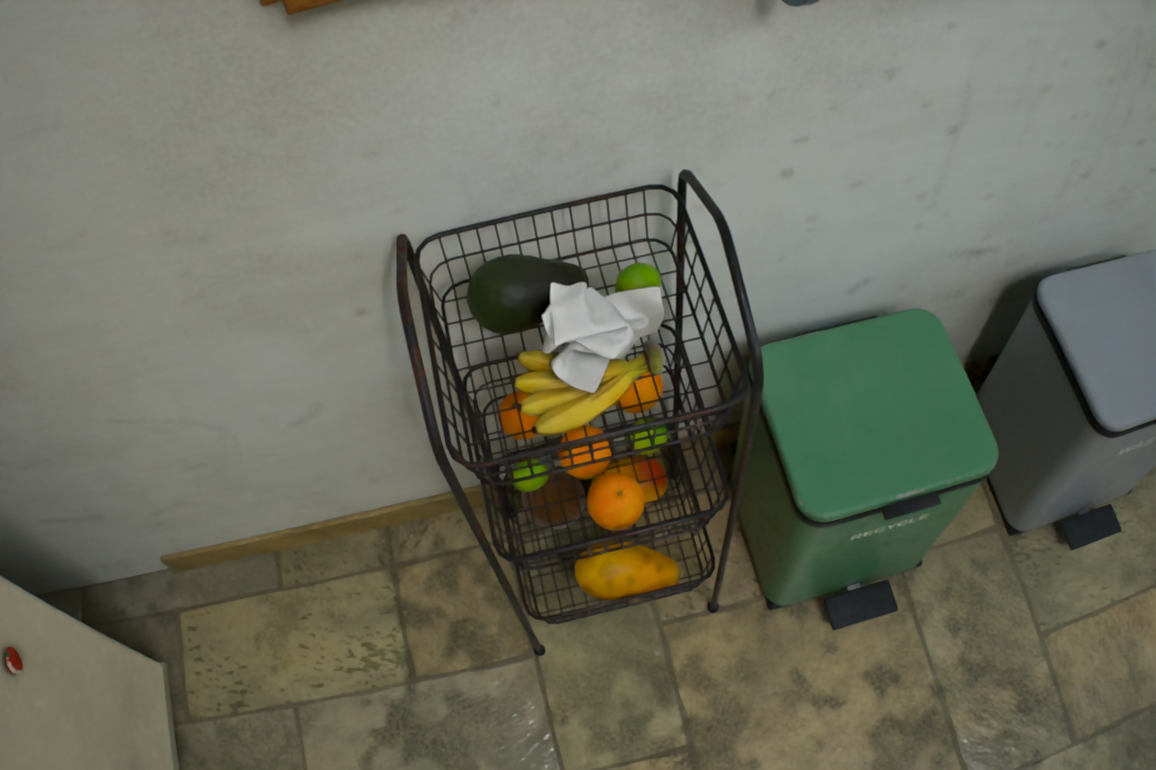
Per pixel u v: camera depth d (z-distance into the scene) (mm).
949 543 1749
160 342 1203
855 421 1350
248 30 827
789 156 1174
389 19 861
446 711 1673
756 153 1156
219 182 987
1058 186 1362
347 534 1848
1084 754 1511
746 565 1765
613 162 1115
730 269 946
